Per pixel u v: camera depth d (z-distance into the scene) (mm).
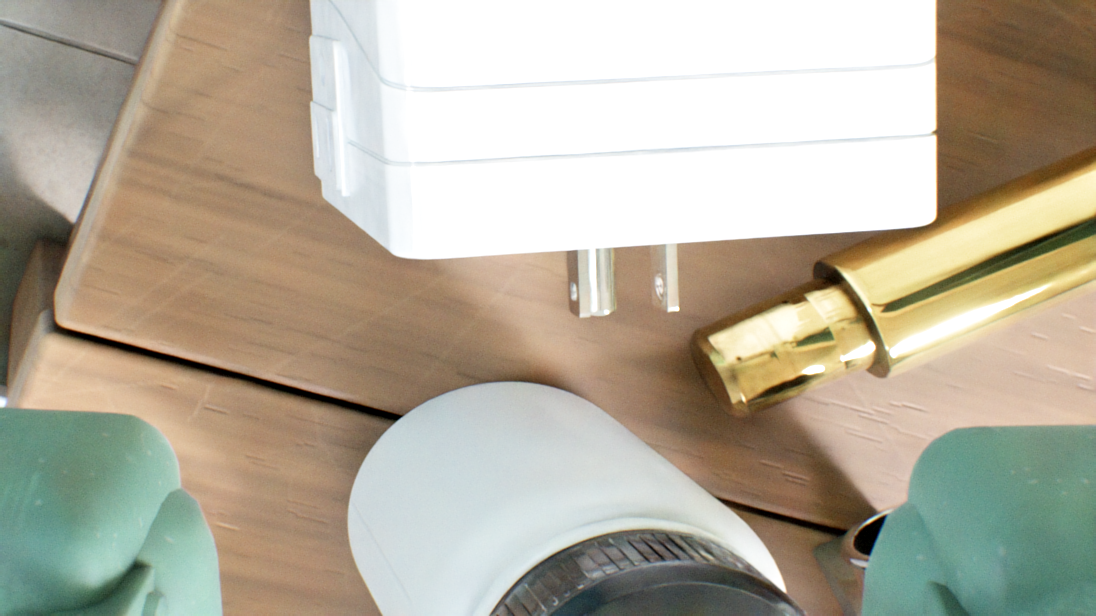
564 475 267
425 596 264
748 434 346
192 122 316
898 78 260
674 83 254
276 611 333
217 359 323
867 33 258
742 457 346
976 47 342
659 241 258
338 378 328
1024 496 106
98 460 111
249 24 315
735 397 322
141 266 318
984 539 105
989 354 353
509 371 334
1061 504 106
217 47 314
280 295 324
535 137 251
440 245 251
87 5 1067
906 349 322
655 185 256
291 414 328
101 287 317
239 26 314
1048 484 107
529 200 253
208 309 322
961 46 341
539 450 281
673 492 264
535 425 295
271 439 328
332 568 334
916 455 353
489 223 252
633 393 340
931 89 263
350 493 332
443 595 259
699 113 255
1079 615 104
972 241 324
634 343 338
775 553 351
